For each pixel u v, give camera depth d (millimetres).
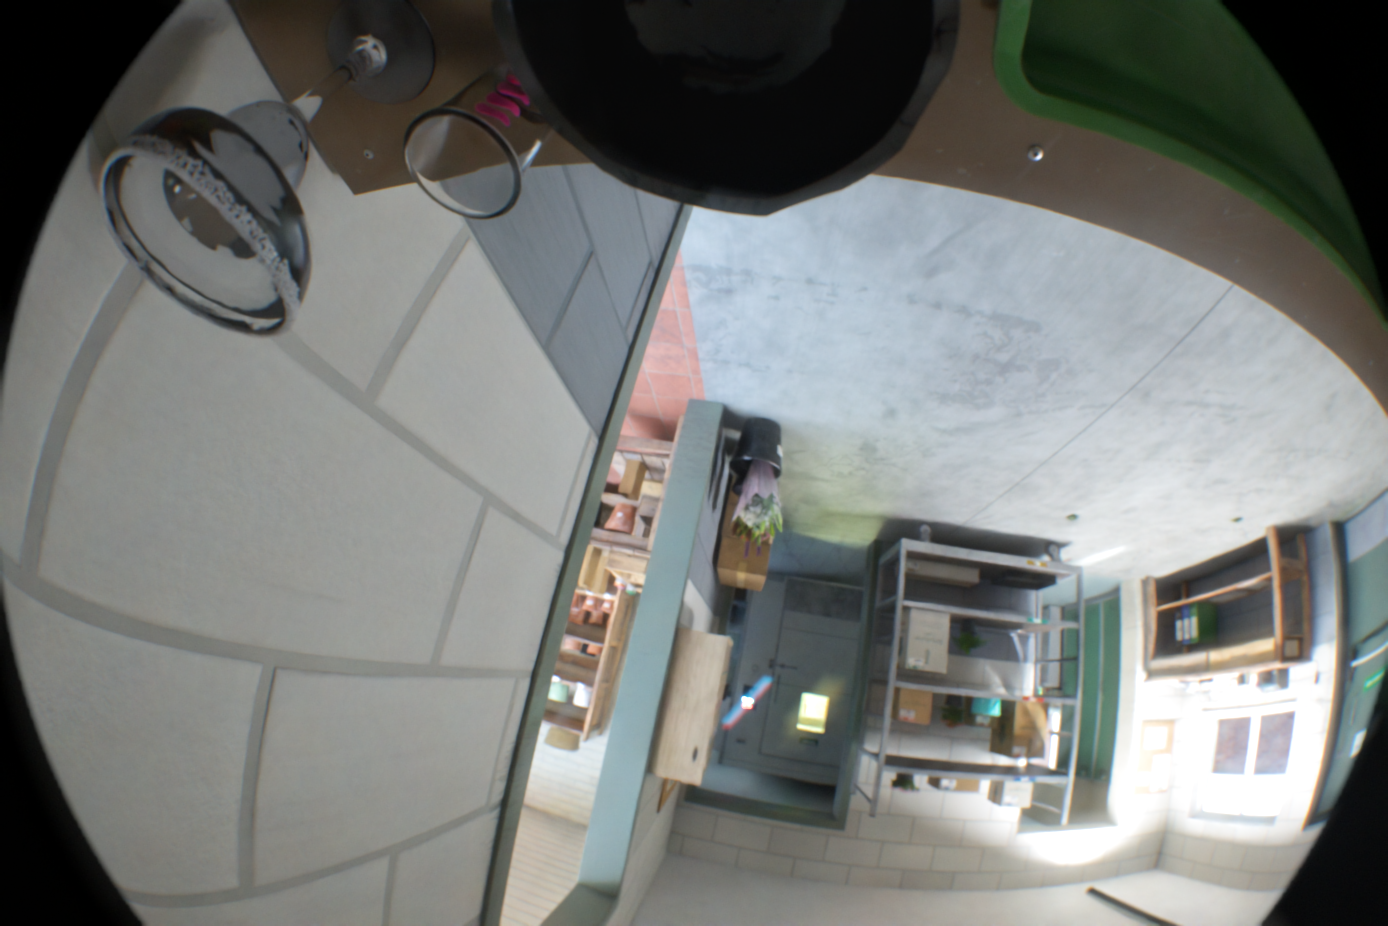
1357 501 1096
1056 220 921
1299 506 1476
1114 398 1424
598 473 788
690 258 1367
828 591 5260
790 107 142
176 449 172
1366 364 103
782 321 1549
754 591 5425
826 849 2741
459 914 468
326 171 226
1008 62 96
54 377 81
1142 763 2561
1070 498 2210
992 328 1329
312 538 280
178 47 69
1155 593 3056
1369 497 978
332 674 303
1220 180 89
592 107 130
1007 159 160
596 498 796
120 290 115
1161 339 1102
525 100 143
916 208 1031
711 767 5710
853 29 114
